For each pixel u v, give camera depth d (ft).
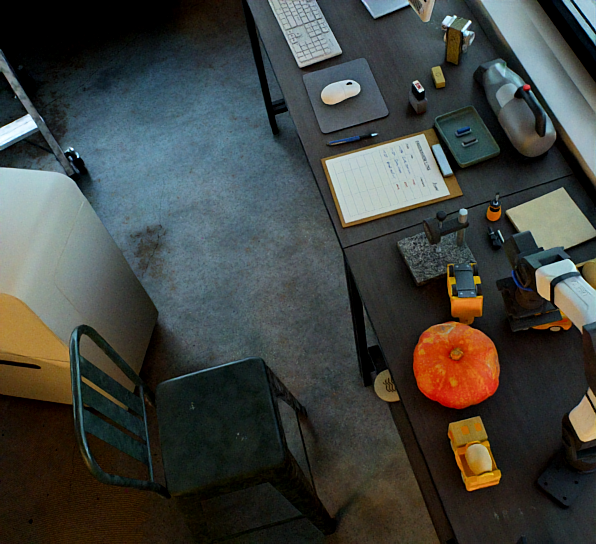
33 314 6.214
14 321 6.429
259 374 6.222
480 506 4.700
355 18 7.102
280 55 6.983
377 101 6.517
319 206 9.476
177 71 11.066
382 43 6.887
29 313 6.194
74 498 7.954
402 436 6.795
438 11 7.001
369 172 6.129
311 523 7.498
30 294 6.075
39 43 11.769
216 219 9.583
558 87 6.153
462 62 6.623
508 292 4.860
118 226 9.731
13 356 7.299
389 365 5.255
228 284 9.057
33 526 7.863
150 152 10.318
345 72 6.744
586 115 5.969
